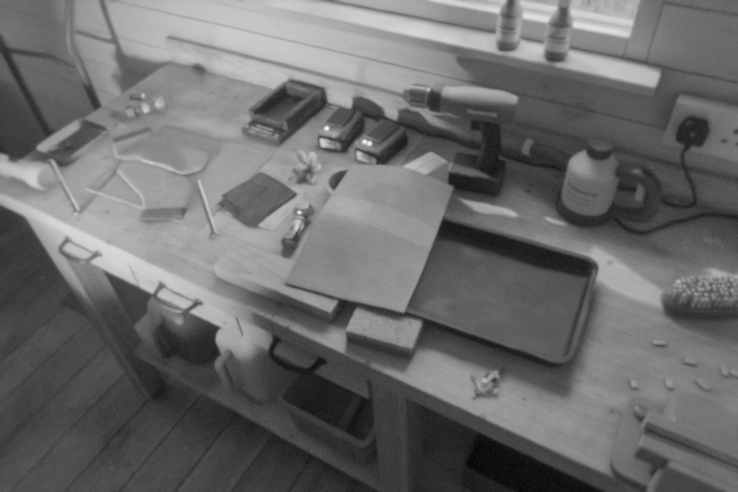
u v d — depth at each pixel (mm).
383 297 950
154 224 1162
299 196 1192
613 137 1138
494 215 1130
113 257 1159
